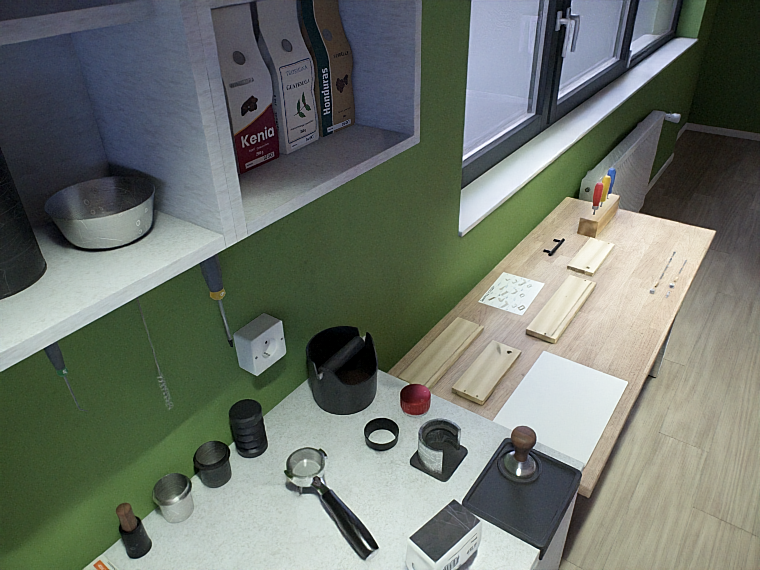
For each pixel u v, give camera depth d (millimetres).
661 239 2209
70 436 864
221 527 1021
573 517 2040
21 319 560
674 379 2610
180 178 693
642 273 2013
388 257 1474
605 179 2225
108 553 984
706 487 2131
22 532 846
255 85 822
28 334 540
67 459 871
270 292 1139
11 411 777
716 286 3223
